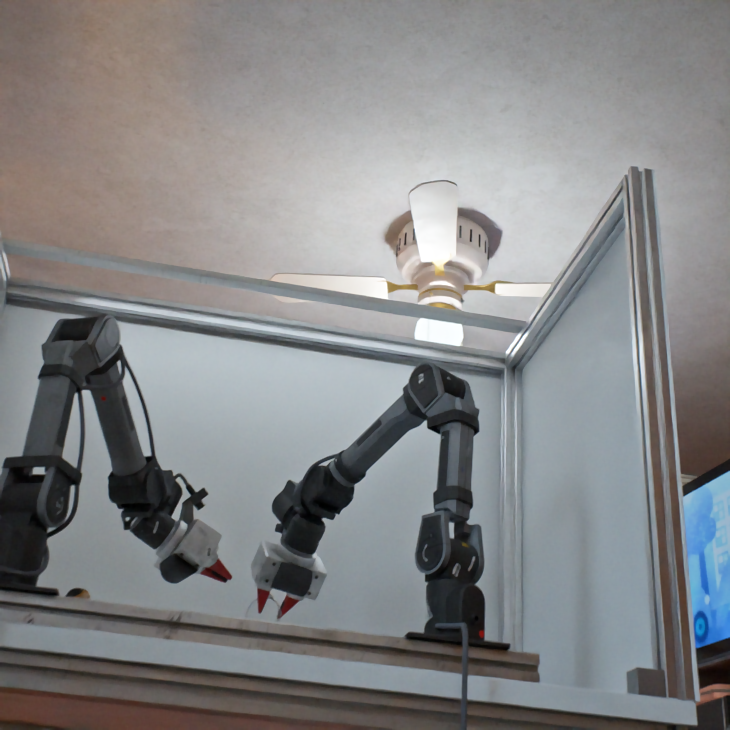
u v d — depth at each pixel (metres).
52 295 2.295
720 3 2.334
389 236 3.238
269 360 2.357
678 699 1.372
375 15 2.445
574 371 2.050
